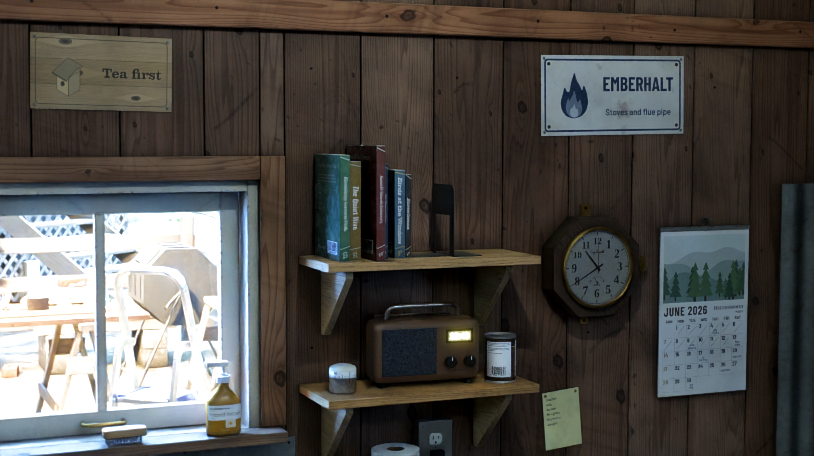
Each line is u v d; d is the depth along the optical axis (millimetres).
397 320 2913
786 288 3432
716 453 3429
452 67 3052
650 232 3300
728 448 3443
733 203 3394
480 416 3096
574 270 3147
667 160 3305
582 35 3161
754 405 3467
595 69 3201
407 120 3017
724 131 3367
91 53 2723
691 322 3353
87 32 2719
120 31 2745
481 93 3087
